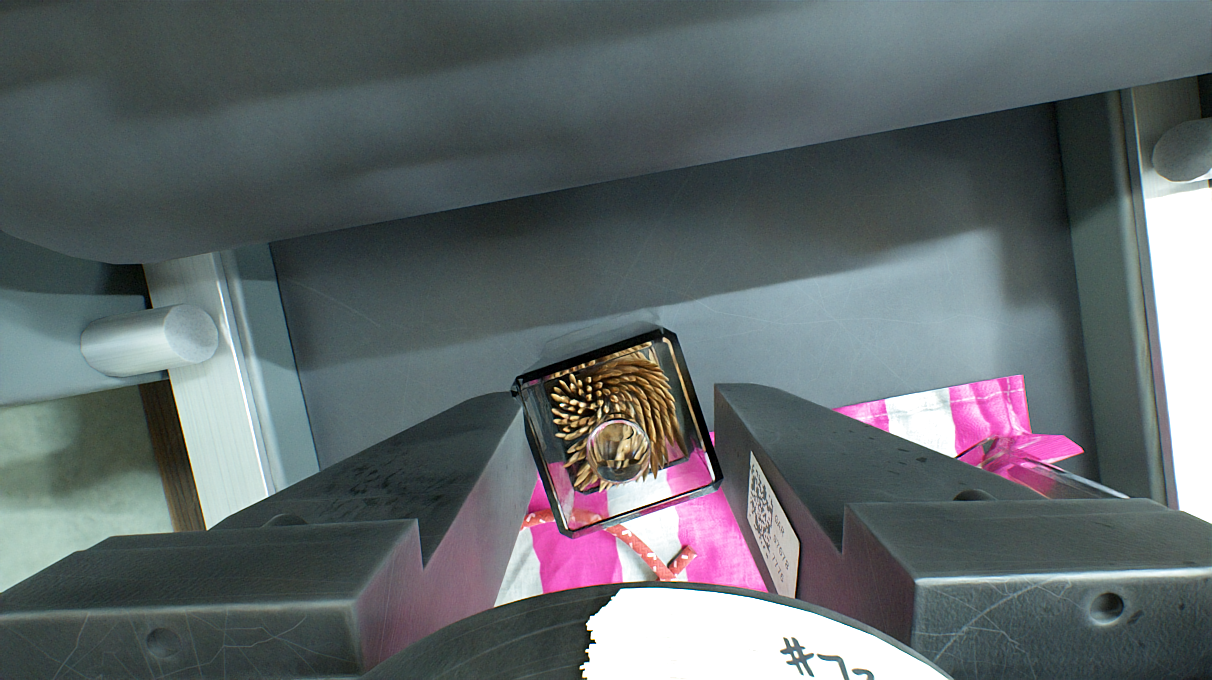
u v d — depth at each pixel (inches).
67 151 3.37
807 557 2.53
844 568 2.11
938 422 7.62
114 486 9.69
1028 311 7.59
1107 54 4.13
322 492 2.90
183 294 6.38
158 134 3.37
